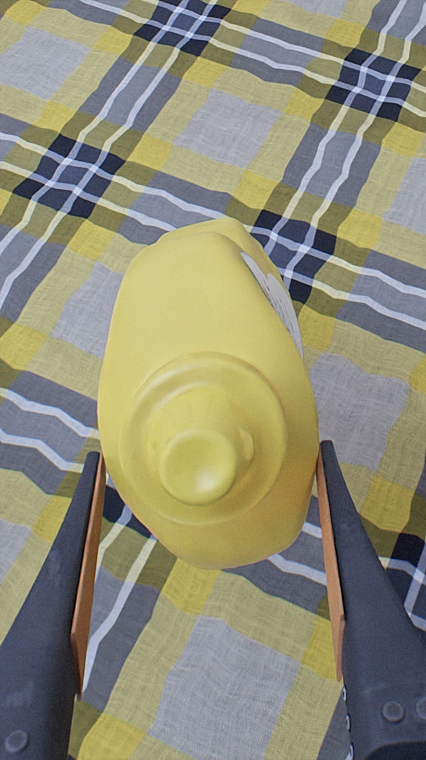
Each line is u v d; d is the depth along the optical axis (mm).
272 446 253
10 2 672
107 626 433
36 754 198
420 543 457
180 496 231
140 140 600
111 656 426
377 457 482
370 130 609
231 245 307
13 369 507
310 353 515
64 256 549
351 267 548
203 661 425
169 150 596
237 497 251
